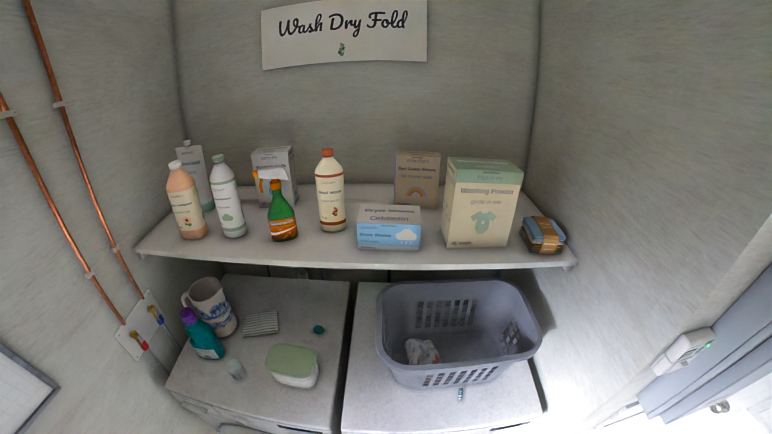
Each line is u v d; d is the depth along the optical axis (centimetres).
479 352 96.1
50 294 40.5
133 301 74.1
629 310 46.7
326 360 95.1
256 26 82.0
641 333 41.3
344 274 144.1
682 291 31.9
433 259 74.7
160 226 89.3
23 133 32.3
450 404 78.8
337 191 79.4
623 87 45.2
